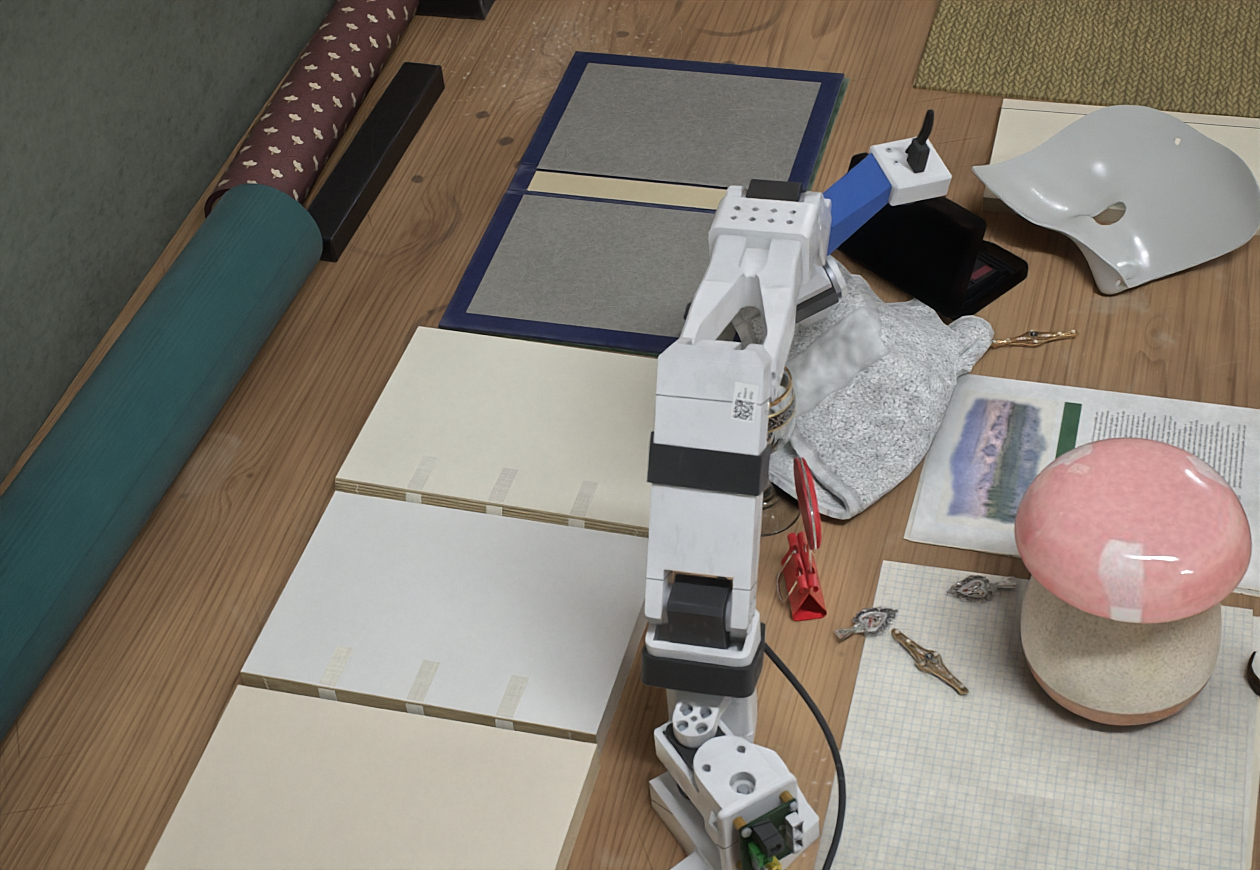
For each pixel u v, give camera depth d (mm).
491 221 1444
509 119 1544
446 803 1060
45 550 1149
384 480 1240
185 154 1484
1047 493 1032
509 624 1147
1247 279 1344
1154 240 1368
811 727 1103
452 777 1072
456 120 1549
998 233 1399
